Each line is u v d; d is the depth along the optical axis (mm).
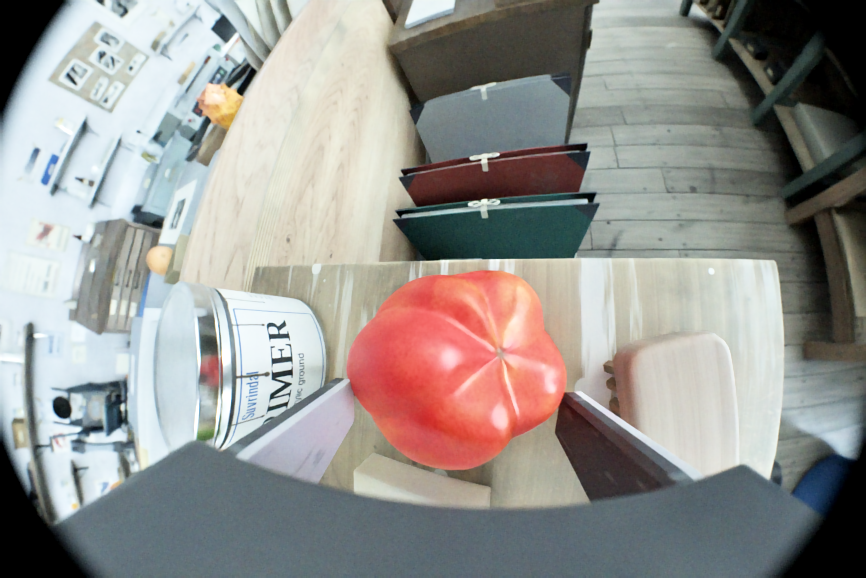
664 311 105
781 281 542
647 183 845
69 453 643
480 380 61
